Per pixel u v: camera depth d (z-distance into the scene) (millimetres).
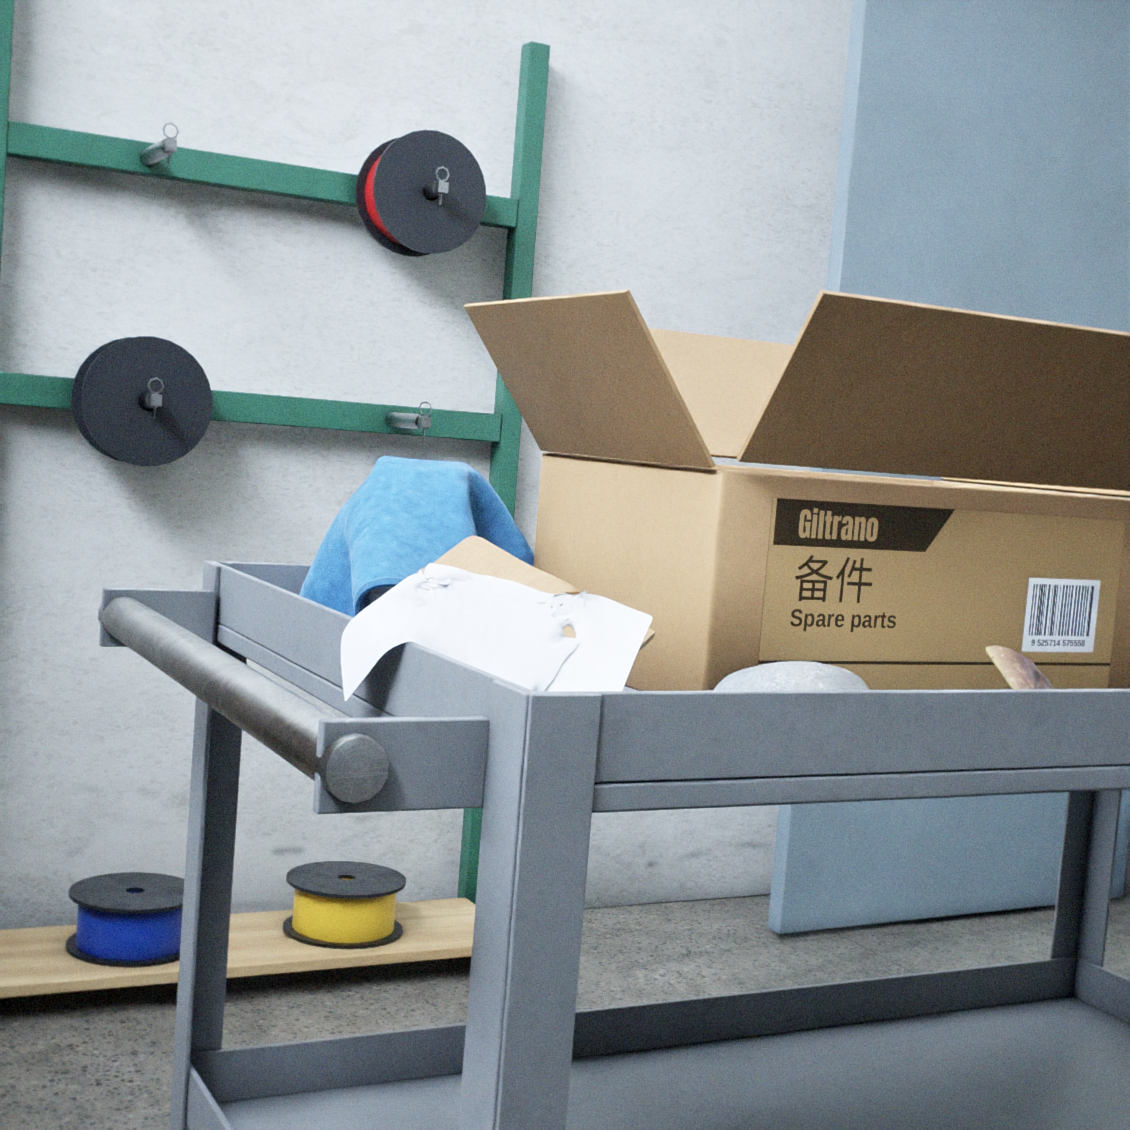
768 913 3169
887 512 815
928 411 787
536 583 759
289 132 2669
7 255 2487
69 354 2545
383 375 2792
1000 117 3044
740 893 3266
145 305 2591
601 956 2824
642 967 2782
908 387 771
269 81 2645
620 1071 1132
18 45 2461
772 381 1058
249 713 659
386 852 2892
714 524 772
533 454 2942
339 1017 2437
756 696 631
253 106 2637
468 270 2844
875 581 816
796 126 3128
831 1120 1078
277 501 2728
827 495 797
